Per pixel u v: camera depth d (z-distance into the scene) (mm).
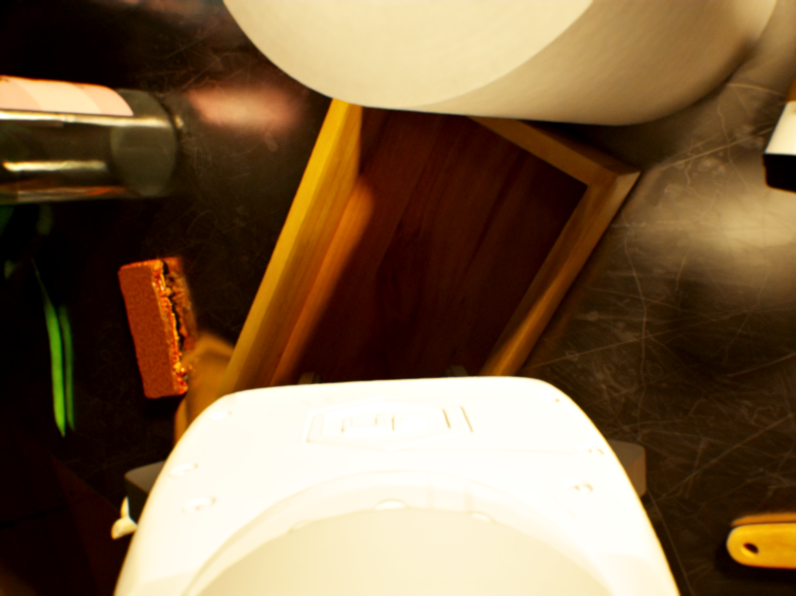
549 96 200
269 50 187
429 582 77
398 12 168
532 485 130
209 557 113
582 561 107
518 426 161
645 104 288
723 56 295
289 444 154
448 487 105
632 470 198
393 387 196
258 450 152
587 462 142
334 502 105
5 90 417
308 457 145
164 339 537
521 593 79
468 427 162
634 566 112
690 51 245
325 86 181
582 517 120
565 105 225
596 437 159
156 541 121
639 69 221
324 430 164
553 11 151
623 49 191
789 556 360
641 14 176
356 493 104
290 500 107
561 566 91
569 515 120
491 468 136
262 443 157
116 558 1199
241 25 190
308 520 105
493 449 146
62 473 1166
